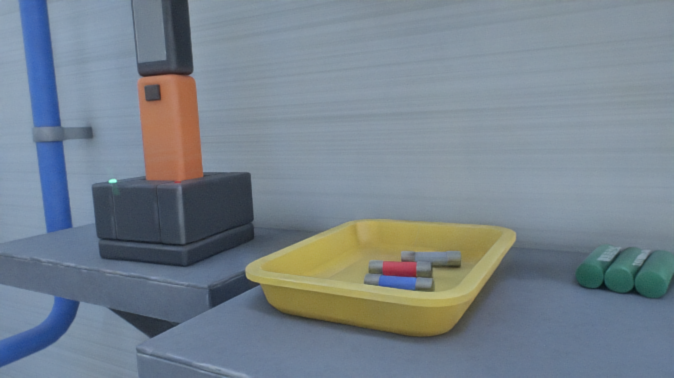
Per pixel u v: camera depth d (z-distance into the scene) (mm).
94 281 369
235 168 495
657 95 317
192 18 496
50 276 397
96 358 655
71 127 572
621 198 335
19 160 679
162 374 222
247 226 422
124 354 624
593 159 340
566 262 328
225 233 396
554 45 342
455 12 371
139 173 565
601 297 263
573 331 224
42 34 534
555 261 331
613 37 325
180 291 326
